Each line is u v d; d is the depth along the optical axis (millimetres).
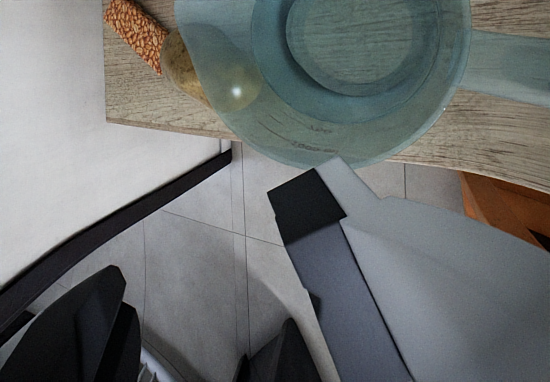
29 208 644
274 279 1216
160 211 1518
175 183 1011
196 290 1410
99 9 814
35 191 653
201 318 1394
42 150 668
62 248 688
